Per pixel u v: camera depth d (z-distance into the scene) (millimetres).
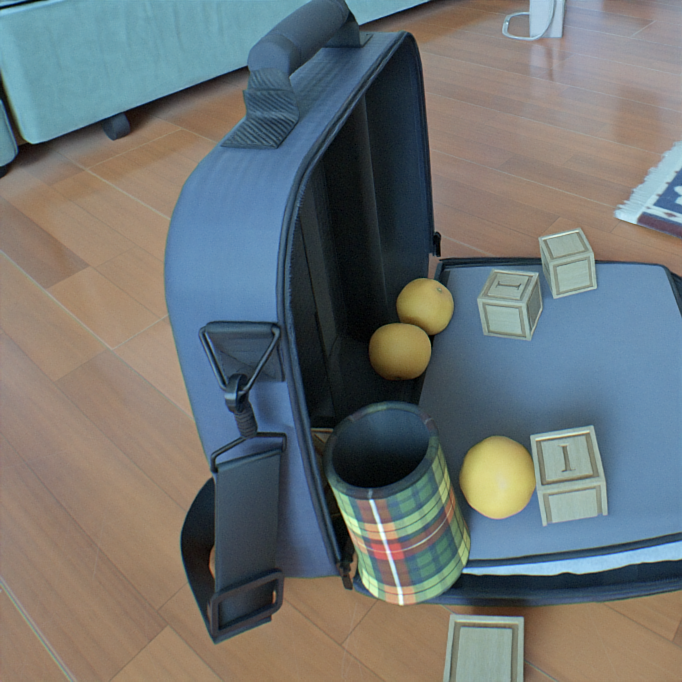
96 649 401
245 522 350
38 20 942
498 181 1016
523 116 1236
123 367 645
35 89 962
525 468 464
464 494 469
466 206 950
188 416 593
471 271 765
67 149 1094
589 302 694
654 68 1481
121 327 699
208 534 476
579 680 400
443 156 1089
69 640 405
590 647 419
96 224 885
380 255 647
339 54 534
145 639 410
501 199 968
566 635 427
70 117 1021
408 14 1871
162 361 656
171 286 340
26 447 547
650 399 560
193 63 1203
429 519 399
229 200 350
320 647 415
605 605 446
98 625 416
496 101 1300
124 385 623
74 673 386
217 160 370
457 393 596
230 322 333
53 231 865
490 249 855
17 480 516
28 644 399
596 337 644
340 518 501
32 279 768
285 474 374
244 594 366
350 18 539
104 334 687
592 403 566
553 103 1293
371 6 1589
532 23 1661
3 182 985
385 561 400
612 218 924
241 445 363
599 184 1010
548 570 438
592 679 400
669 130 1187
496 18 1835
